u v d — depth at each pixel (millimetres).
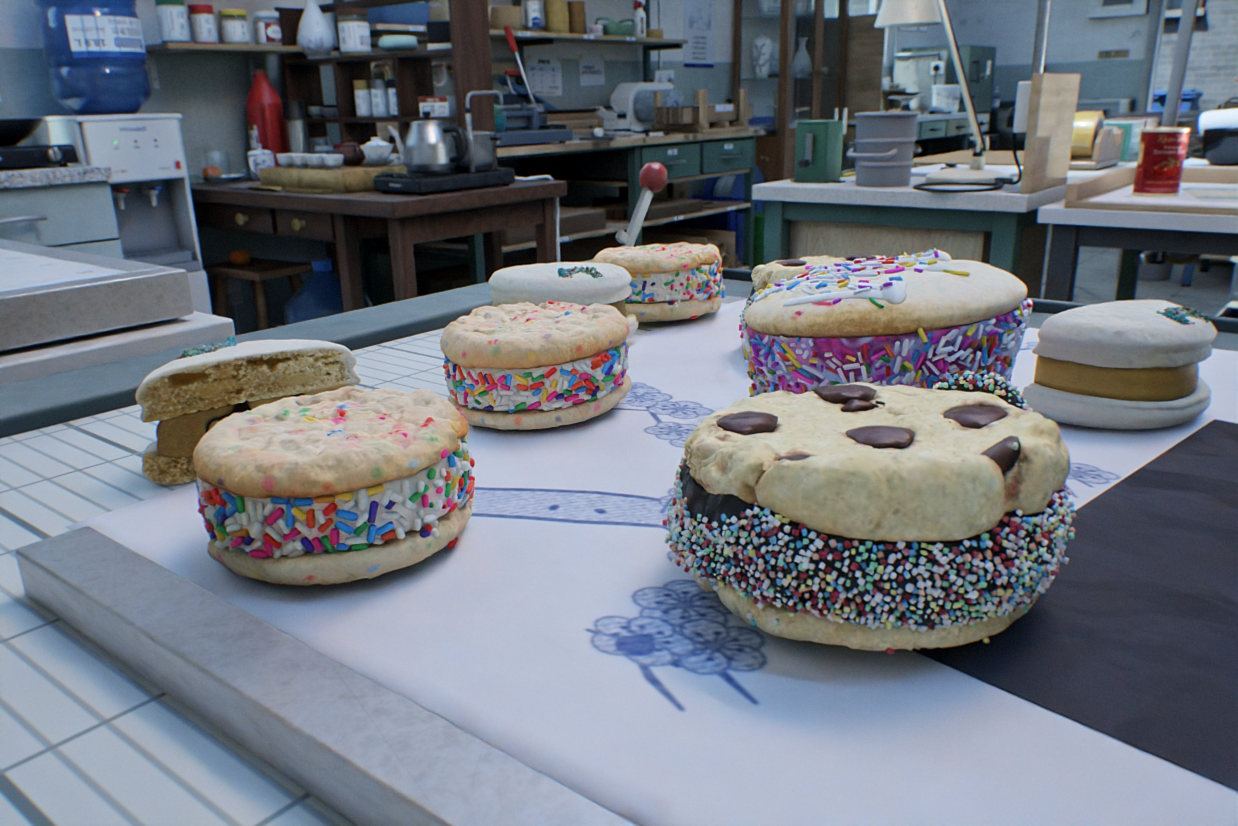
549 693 195
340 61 3280
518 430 352
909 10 1985
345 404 272
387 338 491
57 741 185
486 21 2998
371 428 249
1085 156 2158
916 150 1940
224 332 562
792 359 297
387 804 152
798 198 1949
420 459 236
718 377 412
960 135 7337
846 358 288
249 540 230
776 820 159
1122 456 312
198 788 171
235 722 180
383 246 3853
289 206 2794
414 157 2675
